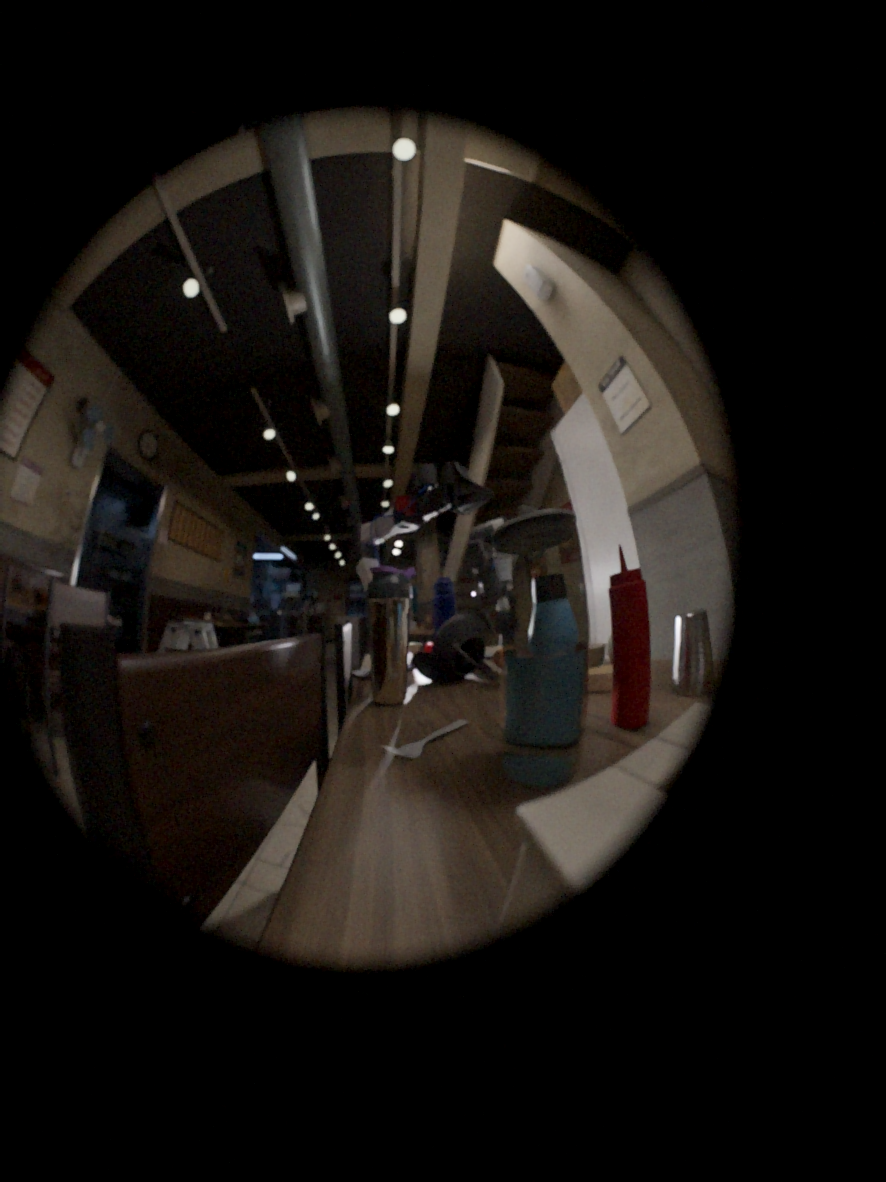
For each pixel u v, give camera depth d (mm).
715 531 174
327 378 1740
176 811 65
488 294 1187
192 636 1030
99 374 1177
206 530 3214
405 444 2569
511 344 1523
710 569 187
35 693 469
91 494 1321
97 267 505
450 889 59
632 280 520
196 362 1653
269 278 1141
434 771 188
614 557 839
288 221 690
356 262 1098
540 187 409
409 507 600
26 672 364
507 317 1313
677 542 297
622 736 124
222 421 2435
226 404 2207
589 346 520
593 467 968
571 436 1122
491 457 2250
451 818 119
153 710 75
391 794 159
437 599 681
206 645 1057
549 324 699
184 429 2439
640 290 500
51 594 483
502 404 2895
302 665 280
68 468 1047
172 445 2406
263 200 655
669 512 323
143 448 1916
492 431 1831
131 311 983
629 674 148
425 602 4587
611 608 194
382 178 600
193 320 1281
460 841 95
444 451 3063
